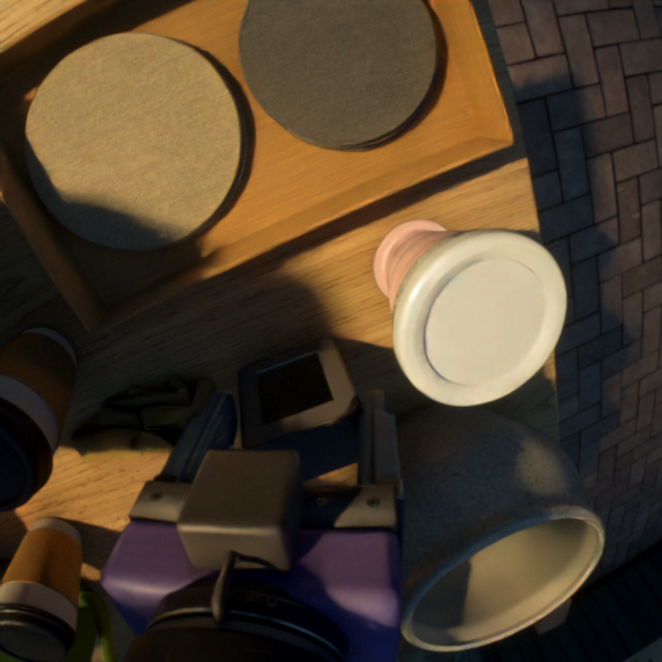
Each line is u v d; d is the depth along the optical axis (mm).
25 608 244
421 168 240
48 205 219
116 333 275
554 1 956
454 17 208
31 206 214
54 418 212
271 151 242
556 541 319
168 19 198
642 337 1554
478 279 198
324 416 235
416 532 252
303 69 211
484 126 246
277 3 193
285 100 217
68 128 204
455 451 269
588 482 1887
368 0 200
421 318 199
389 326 311
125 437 272
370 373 325
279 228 246
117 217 231
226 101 216
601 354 1538
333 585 125
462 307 203
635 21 1002
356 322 305
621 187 1246
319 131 228
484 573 349
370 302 300
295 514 138
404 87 224
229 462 145
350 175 256
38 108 196
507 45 1001
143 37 192
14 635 243
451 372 218
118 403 289
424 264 193
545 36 1000
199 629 104
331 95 220
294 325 297
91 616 359
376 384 330
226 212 252
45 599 259
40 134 202
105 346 277
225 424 235
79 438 288
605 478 1915
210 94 213
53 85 192
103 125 208
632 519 2184
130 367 287
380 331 311
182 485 167
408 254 232
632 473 1957
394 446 195
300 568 131
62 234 237
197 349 291
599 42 1023
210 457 148
